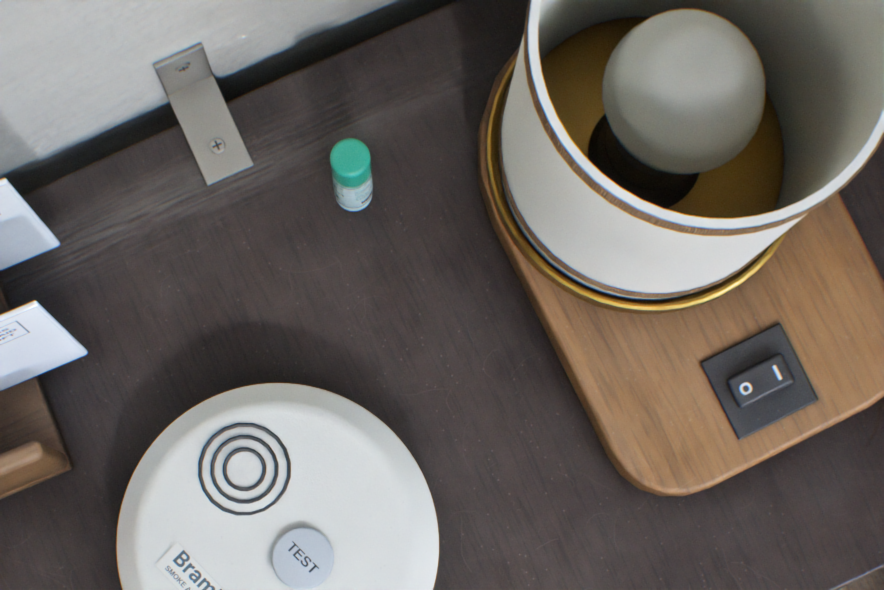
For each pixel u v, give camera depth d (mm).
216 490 752
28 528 794
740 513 792
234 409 756
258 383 796
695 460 767
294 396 759
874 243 796
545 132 607
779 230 629
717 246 628
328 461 753
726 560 791
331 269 798
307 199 800
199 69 784
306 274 798
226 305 798
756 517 792
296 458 753
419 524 755
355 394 796
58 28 672
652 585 791
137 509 755
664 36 641
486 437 794
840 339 768
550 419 794
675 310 764
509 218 759
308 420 754
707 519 792
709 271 693
